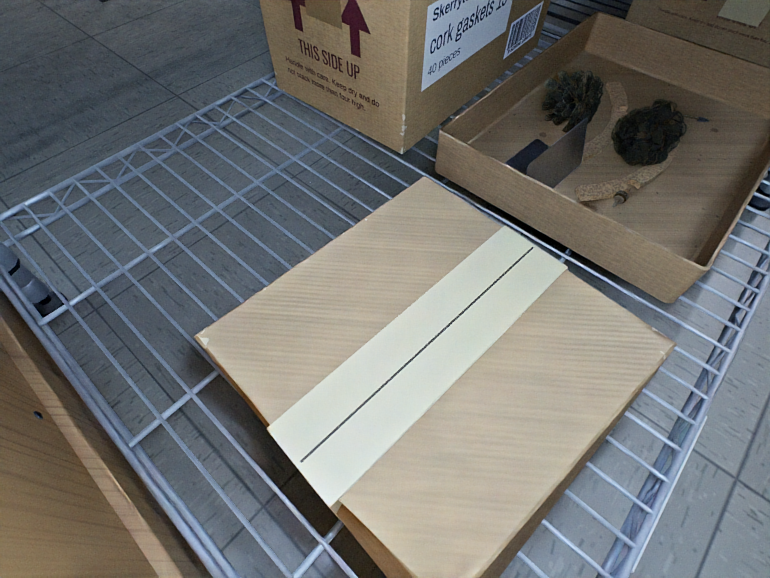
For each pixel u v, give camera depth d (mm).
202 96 726
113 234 552
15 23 871
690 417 315
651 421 416
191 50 811
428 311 242
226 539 361
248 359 226
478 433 208
